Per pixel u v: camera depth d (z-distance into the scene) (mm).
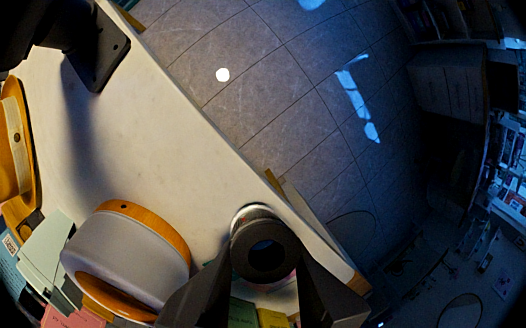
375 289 1645
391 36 861
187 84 763
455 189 1141
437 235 1491
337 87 928
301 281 93
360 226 1419
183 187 166
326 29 790
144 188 157
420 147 1305
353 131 1050
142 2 507
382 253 1864
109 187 145
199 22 657
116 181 146
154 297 89
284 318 314
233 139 911
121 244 103
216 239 197
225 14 669
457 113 676
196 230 187
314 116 960
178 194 168
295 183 1083
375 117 1055
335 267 286
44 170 102
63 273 66
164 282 112
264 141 950
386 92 1009
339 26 793
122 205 145
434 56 718
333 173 1124
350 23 793
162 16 587
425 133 1266
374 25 815
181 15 616
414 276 1368
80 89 100
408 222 1770
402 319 993
